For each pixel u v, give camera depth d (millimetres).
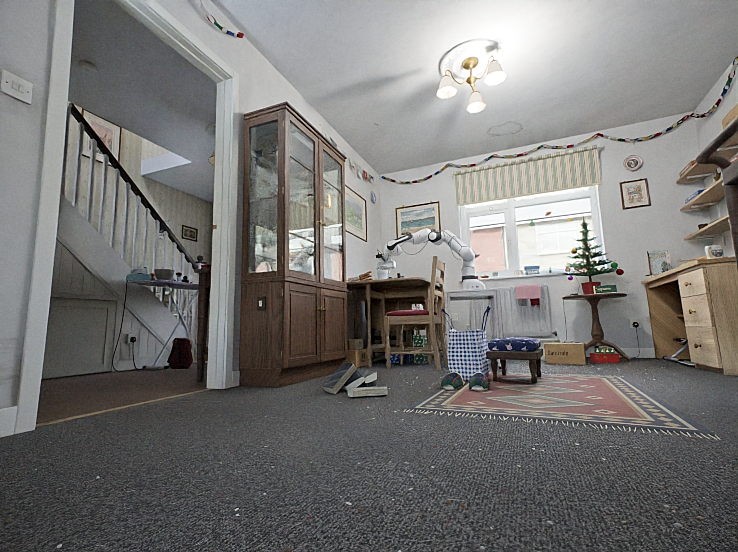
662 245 3754
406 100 3447
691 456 951
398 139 4143
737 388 1924
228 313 2292
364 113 3634
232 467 925
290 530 628
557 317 4029
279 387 2209
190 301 4183
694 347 2743
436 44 2789
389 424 1292
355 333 3717
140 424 1405
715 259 2493
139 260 4825
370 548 571
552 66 3067
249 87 2680
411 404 1621
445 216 4647
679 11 2598
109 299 3552
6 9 1434
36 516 719
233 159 2443
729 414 1383
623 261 3862
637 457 943
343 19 2549
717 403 1570
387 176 5030
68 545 615
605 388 1921
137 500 764
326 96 3361
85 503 762
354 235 4135
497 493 748
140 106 3471
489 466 890
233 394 2008
